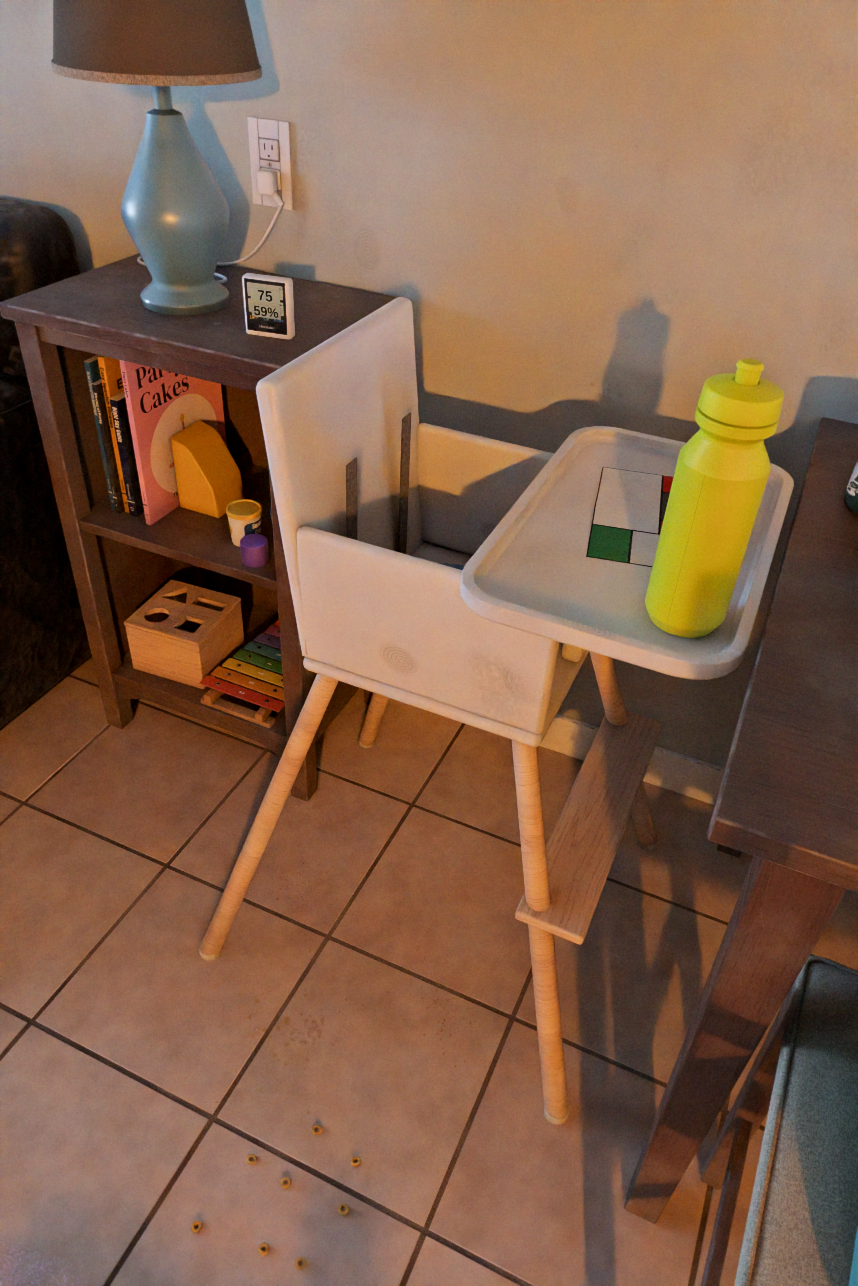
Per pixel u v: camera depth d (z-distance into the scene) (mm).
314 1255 1067
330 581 982
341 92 1253
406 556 930
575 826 1192
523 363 1358
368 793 1645
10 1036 1258
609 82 1113
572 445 1105
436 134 1231
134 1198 1105
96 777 1646
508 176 1222
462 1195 1125
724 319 1206
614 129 1138
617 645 796
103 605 1585
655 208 1168
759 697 739
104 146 1453
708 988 836
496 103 1178
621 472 1081
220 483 1475
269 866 1507
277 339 1195
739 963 775
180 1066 1236
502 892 1487
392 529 1184
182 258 1211
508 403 1404
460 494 1212
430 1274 1057
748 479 721
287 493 941
